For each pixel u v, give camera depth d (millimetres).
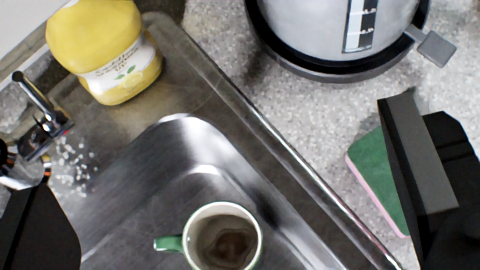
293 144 637
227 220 770
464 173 111
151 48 611
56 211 146
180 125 675
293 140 638
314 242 638
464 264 90
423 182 107
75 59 532
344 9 529
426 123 126
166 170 764
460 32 647
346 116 639
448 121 124
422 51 604
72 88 668
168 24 673
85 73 561
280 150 633
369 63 631
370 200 618
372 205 617
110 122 657
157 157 717
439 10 655
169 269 770
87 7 489
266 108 648
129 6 532
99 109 661
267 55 660
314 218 617
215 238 766
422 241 104
